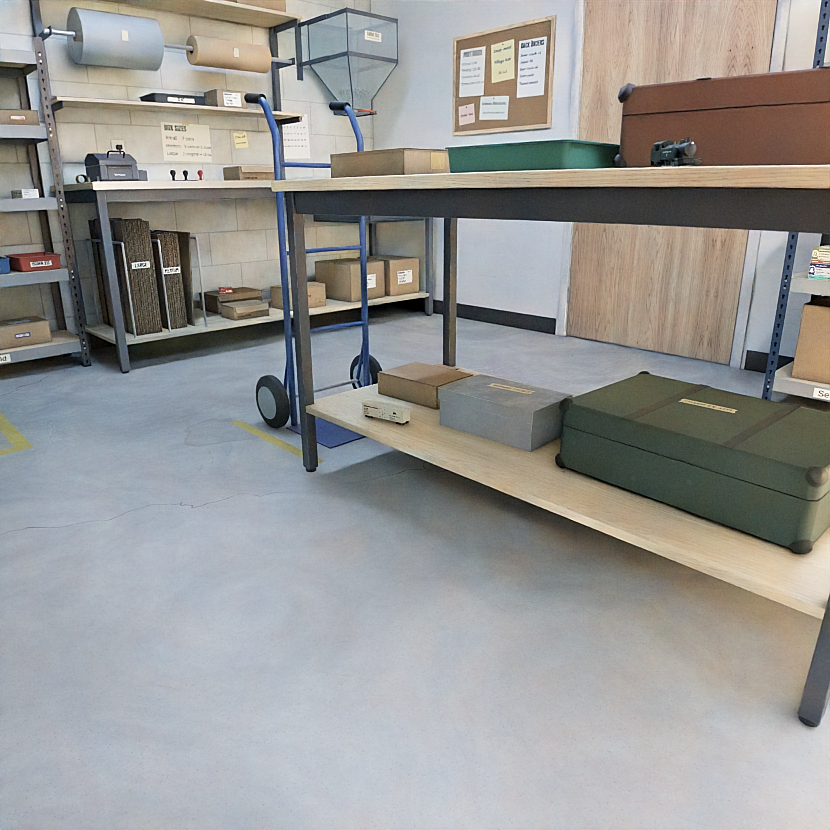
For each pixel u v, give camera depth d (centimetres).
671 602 133.3
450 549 154.7
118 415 250.9
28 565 147.9
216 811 87.8
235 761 96.0
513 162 122.5
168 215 373.3
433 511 173.4
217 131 381.3
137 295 313.3
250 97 205.8
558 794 90.2
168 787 91.4
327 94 426.9
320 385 288.1
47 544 157.1
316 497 181.8
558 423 162.5
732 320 308.7
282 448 217.0
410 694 109.5
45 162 322.3
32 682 111.4
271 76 396.4
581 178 104.9
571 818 86.5
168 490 186.5
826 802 87.1
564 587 139.2
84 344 320.7
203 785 91.8
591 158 119.9
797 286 238.8
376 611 131.8
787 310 289.1
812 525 107.9
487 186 119.4
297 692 110.0
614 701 107.2
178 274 327.7
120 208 353.6
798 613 128.6
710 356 320.8
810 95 94.1
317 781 92.7
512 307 405.9
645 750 97.2
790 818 85.0
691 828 84.4
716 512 119.5
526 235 385.3
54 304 340.1
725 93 102.4
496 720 103.7
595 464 138.3
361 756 97.0
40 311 337.6
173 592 138.2
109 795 89.8
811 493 105.9
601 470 137.5
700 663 115.5
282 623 128.1
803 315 243.5
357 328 408.9
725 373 302.7
